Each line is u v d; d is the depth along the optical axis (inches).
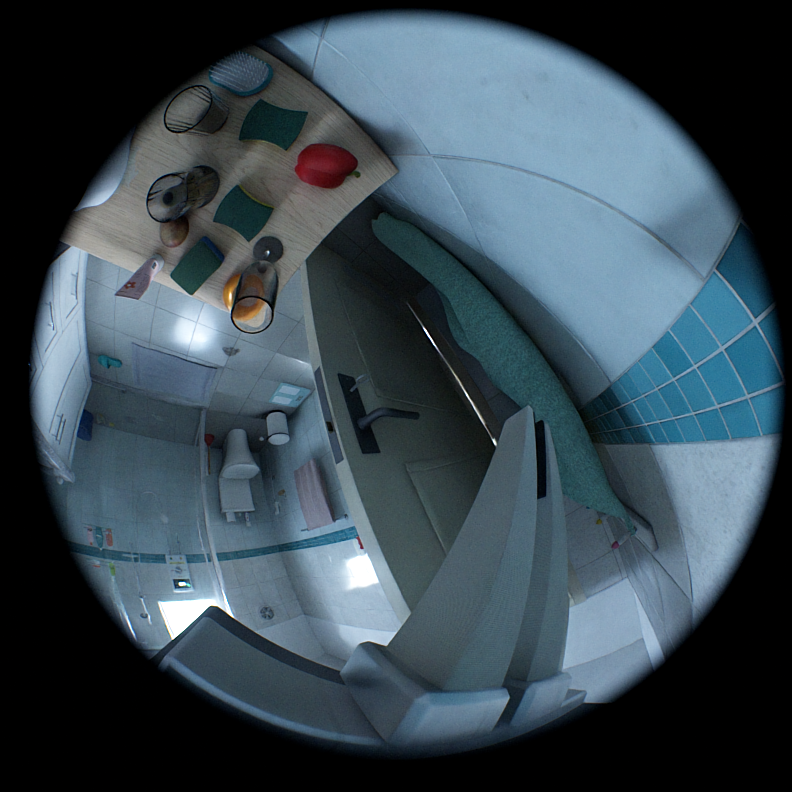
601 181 2.05
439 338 50.36
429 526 13.25
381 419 17.34
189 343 36.92
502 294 16.44
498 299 18.90
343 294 27.33
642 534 7.48
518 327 16.04
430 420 23.96
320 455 64.78
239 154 5.48
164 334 30.70
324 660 37.62
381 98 3.80
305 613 53.82
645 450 6.30
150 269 6.19
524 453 2.04
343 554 51.01
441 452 21.27
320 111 5.33
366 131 7.70
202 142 3.33
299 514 65.40
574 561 23.72
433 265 24.38
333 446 13.08
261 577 54.63
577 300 6.77
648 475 6.46
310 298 20.38
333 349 18.19
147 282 6.15
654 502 6.11
